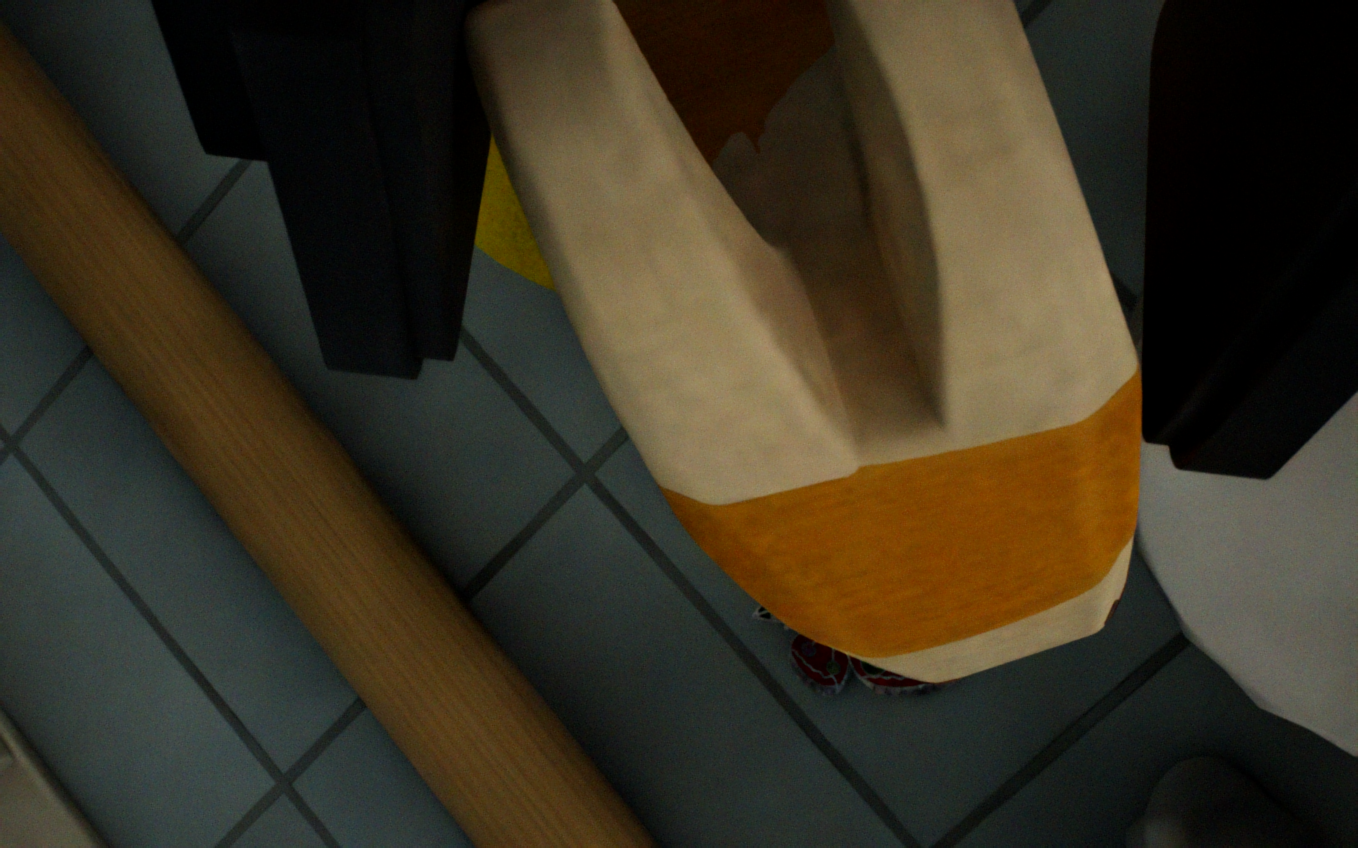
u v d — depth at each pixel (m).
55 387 0.470
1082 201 0.099
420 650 0.408
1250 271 0.101
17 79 0.443
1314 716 0.248
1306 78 0.095
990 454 0.107
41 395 0.472
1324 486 0.246
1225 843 0.344
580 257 0.100
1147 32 0.371
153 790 0.469
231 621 0.457
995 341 0.102
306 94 0.087
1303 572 0.247
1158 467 0.253
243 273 0.449
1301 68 0.096
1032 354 0.103
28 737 0.481
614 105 0.099
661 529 0.415
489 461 0.429
